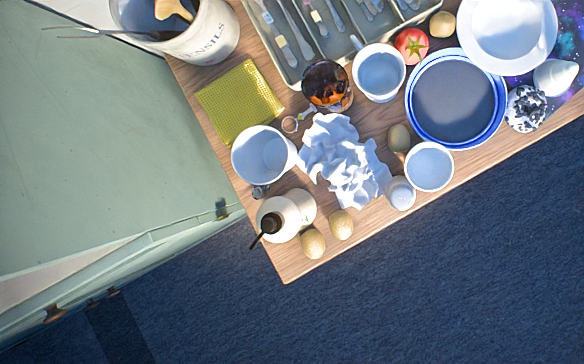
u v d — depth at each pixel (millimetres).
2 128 442
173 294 1435
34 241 409
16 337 1060
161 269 1441
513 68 677
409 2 716
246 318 1429
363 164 661
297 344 1423
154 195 640
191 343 1424
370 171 700
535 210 1453
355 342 1423
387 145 710
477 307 1431
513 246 1445
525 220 1451
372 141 686
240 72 707
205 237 1318
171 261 1442
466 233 1448
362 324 1427
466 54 679
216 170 907
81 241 463
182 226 672
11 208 404
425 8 723
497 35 709
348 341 1423
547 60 717
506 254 1443
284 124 712
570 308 1430
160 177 682
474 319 1428
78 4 669
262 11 723
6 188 410
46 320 631
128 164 619
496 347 1422
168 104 853
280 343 1423
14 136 452
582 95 715
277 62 686
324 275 1439
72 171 505
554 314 1429
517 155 1466
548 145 1469
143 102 759
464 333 1425
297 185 705
